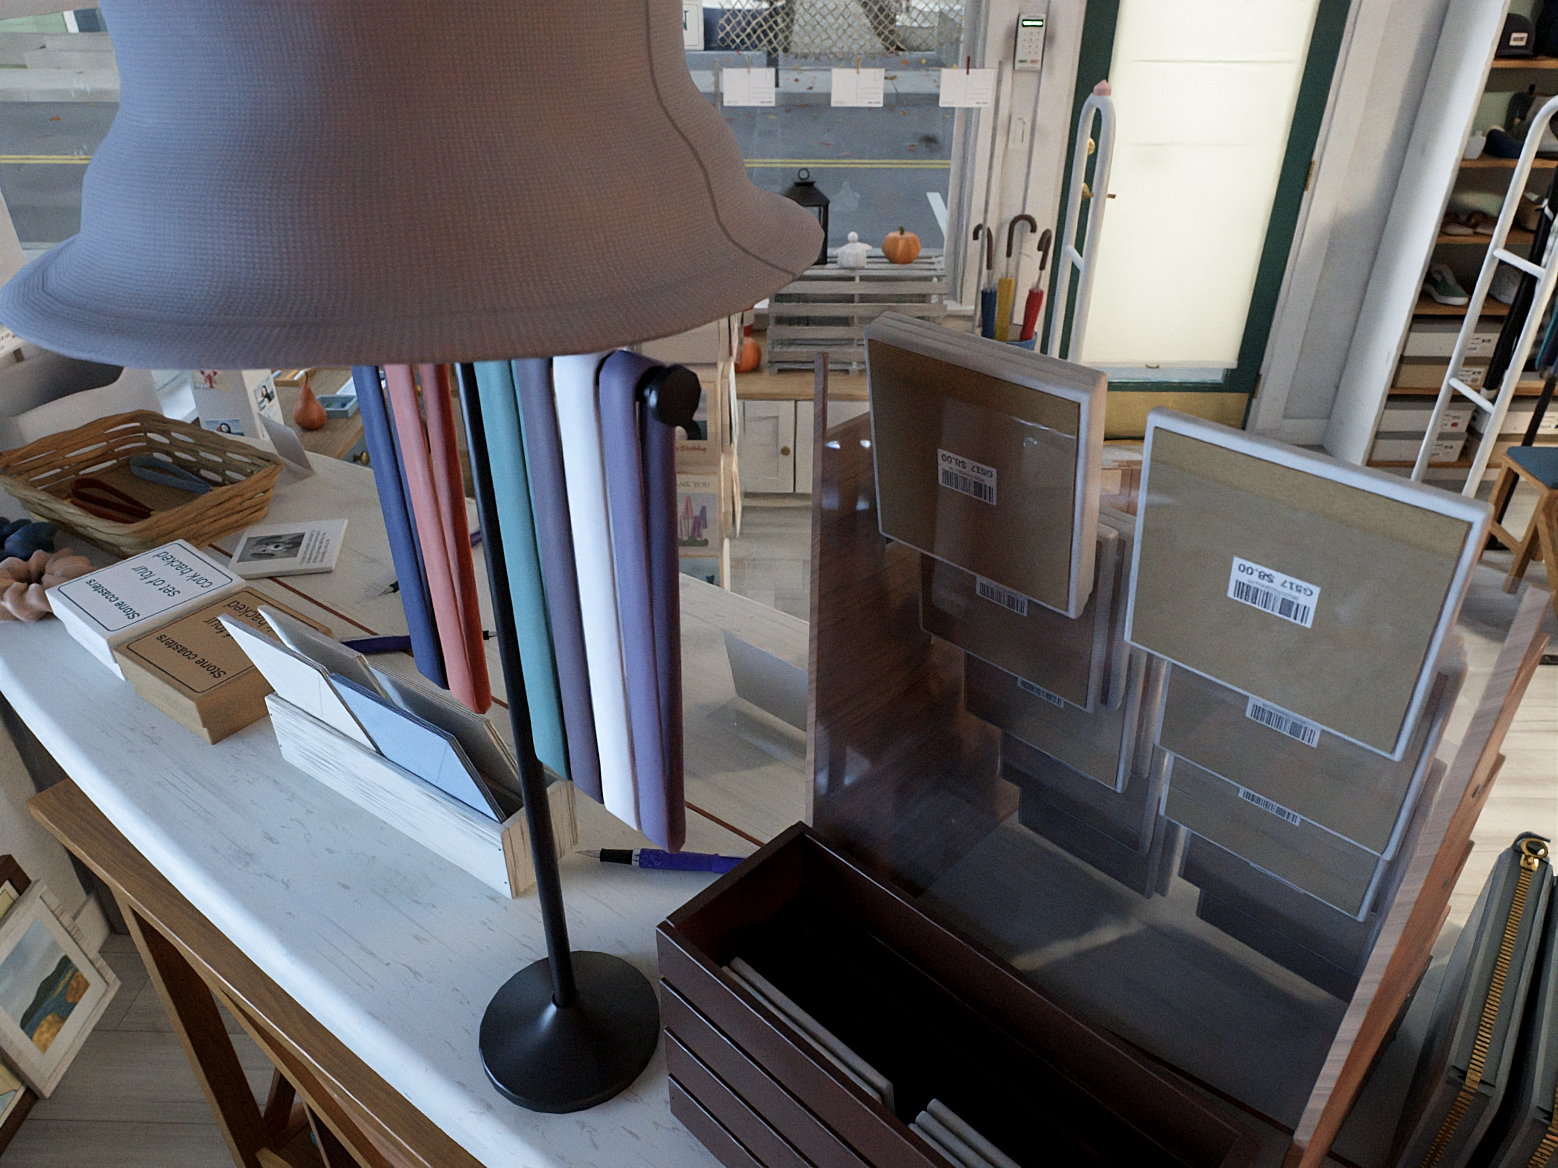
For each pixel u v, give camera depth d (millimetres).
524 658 470
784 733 866
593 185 312
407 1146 753
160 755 843
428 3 282
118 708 893
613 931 698
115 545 1090
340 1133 961
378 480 500
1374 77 3659
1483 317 3843
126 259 305
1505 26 3371
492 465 423
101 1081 1977
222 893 727
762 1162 533
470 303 291
